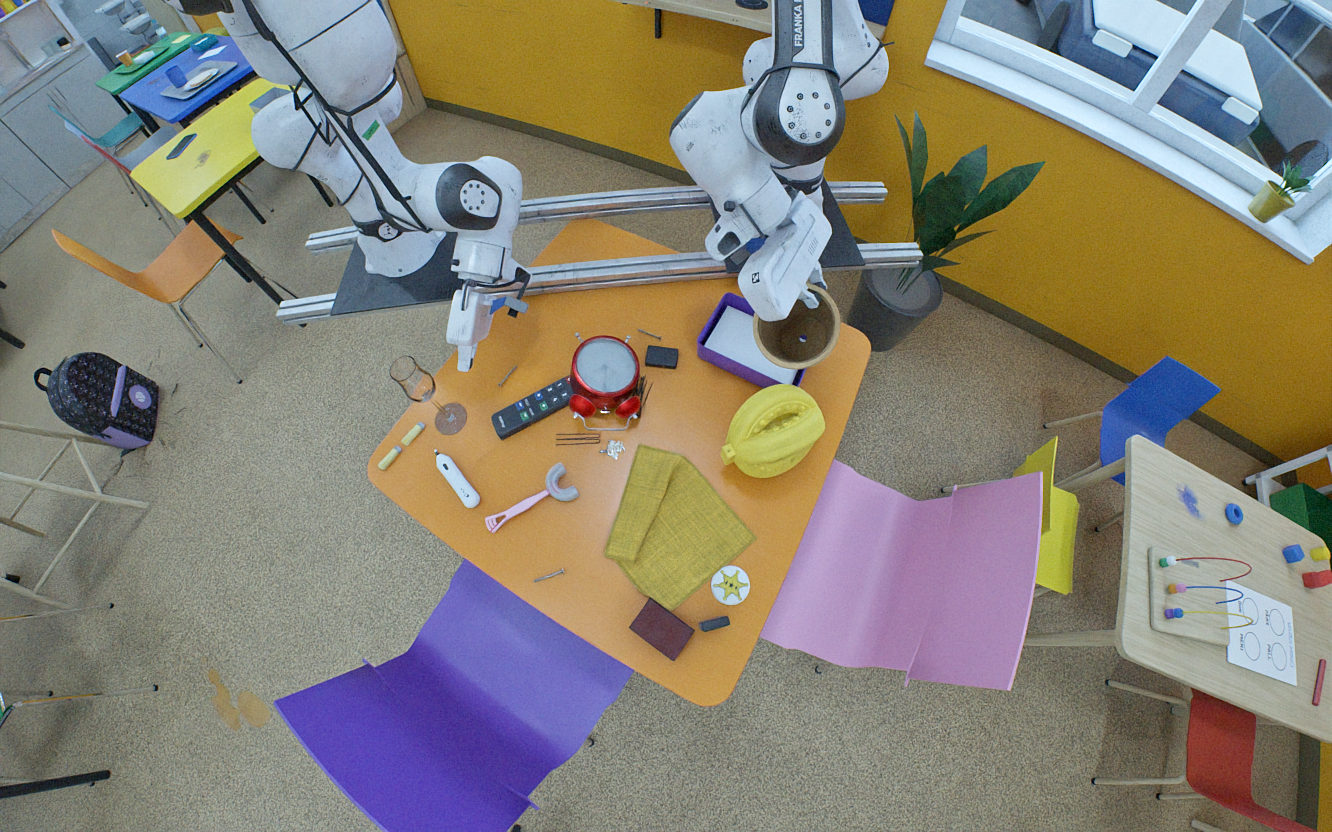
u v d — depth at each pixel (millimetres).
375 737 520
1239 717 731
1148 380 1121
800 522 680
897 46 1240
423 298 833
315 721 470
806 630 846
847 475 1012
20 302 1845
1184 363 1404
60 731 838
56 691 901
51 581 1090
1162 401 1130
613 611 612
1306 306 961
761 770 1025
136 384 1416
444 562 1298
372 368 1642
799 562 921
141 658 1023
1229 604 728
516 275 700
